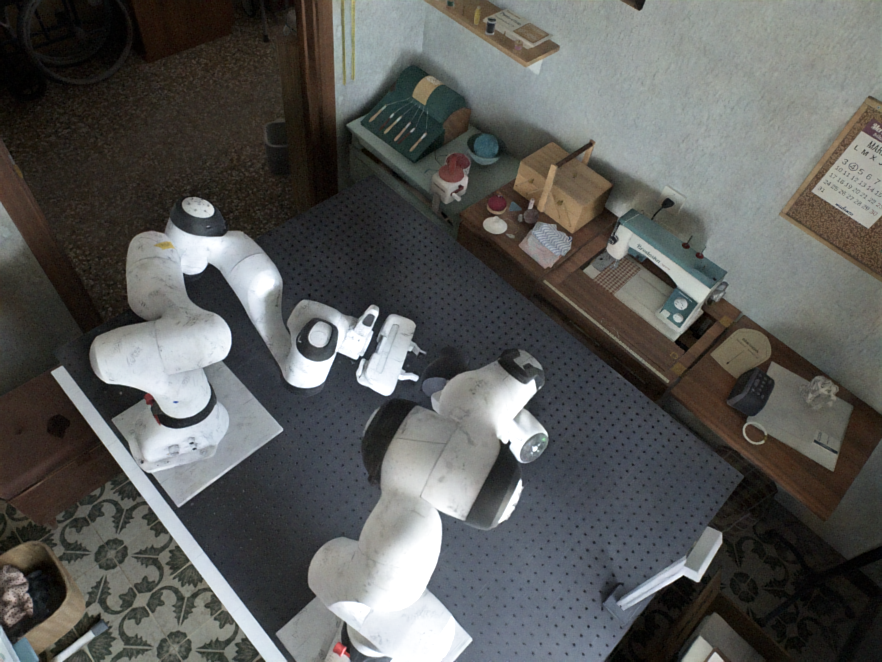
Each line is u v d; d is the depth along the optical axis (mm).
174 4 3541
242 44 3917
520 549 1422
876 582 2292
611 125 2081
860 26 1437
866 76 1481
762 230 1885
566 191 2093
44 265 1957
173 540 2204
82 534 2184
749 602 2288
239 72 3753
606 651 1319
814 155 1662
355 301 1769
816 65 1546
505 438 1180
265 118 3538
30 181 3089
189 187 3176
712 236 2024
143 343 1172
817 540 2381
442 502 788
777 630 2242
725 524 2288
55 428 1965
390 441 793
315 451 1504
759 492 2362
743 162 1816
